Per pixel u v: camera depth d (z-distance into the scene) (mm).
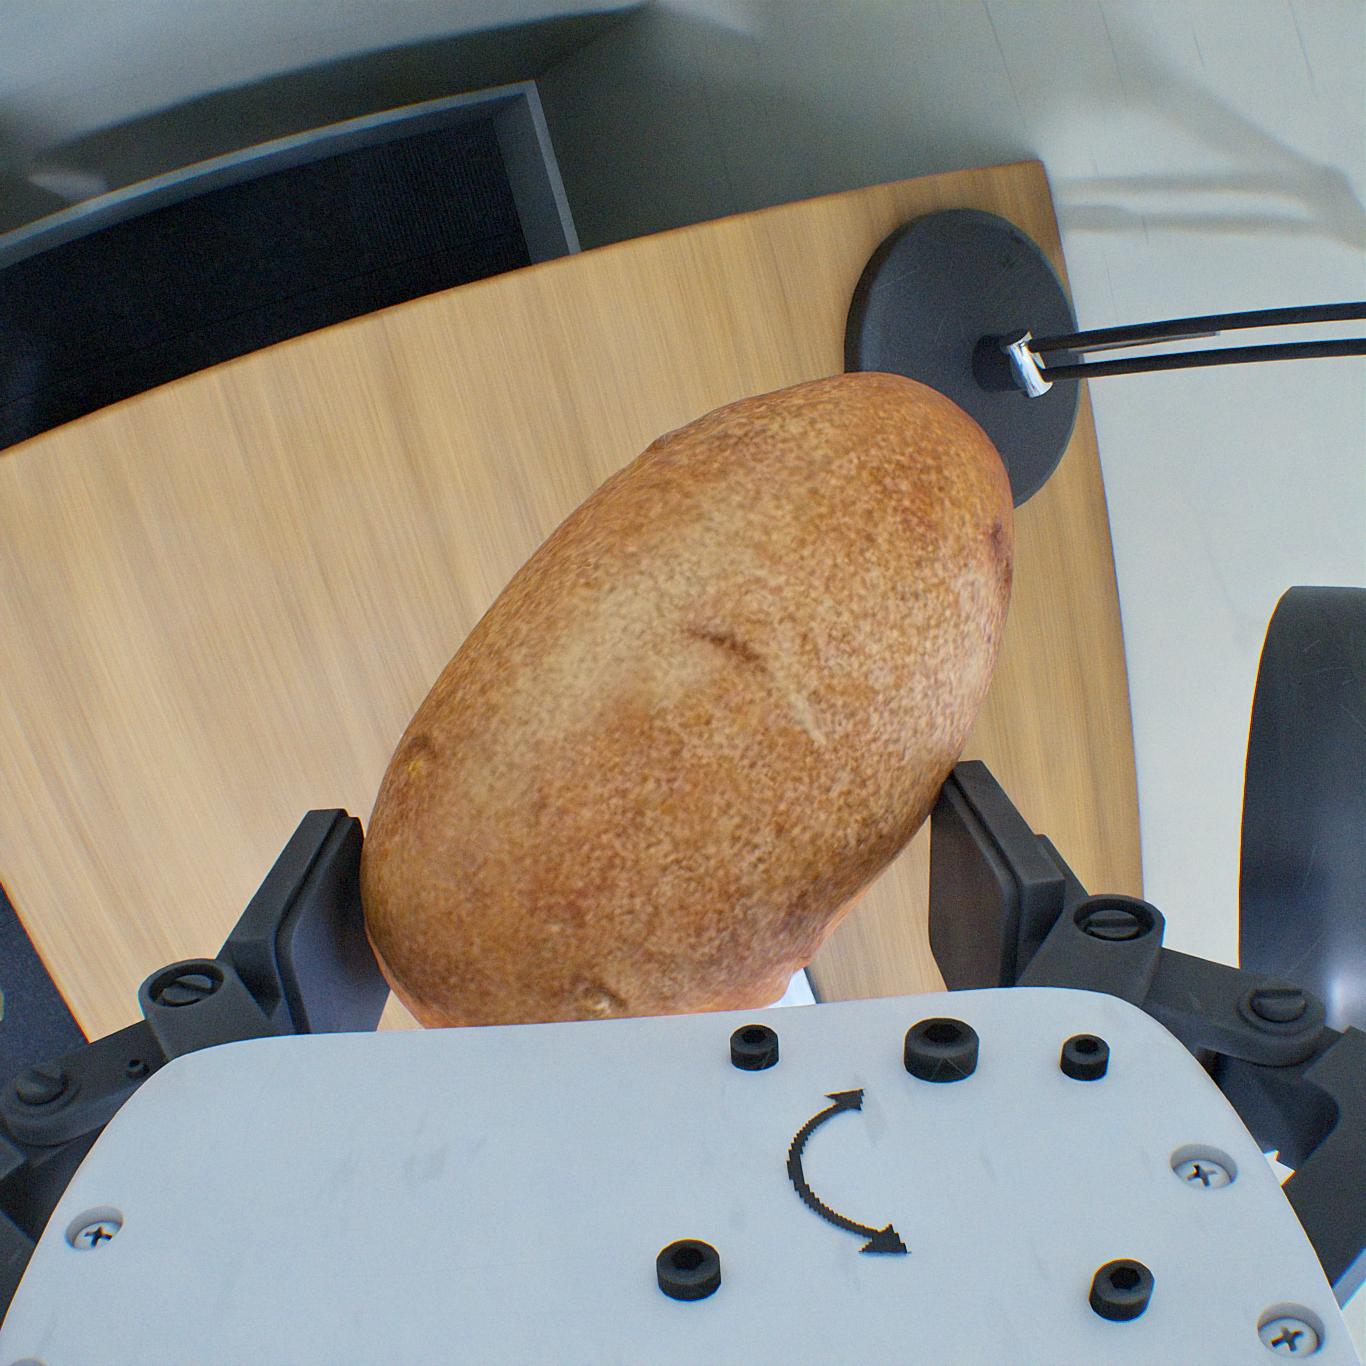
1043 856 129
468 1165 76
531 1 740
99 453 392
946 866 154
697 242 500
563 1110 83
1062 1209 67
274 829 457
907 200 554
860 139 725
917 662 145
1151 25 489
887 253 539
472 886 136
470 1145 79
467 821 136
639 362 499
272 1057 94
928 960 670
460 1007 140
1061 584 664
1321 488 533
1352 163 429
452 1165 77
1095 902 123
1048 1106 79
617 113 966
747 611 141
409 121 1025
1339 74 407
